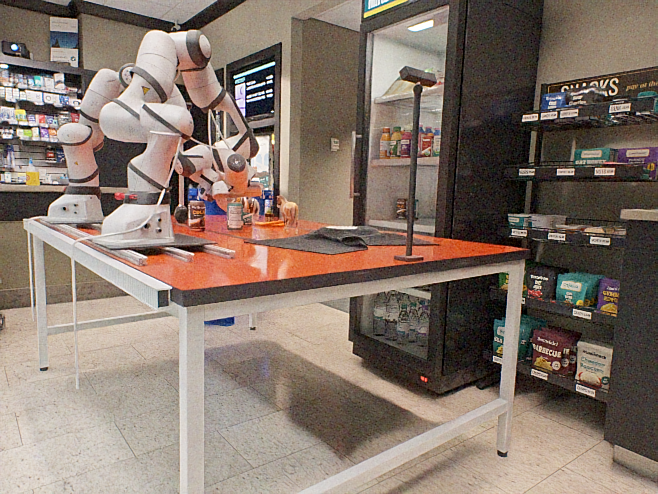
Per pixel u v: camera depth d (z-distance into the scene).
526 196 2.500
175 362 2.555
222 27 5.185
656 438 1.565
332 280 1.096
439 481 1.589
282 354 2.719
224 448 1.745
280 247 1.480
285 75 4.256
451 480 1.597
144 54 1.360
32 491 1.488
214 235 1.786
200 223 1.909
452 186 2.068
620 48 2.119
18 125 5.313
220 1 5.008
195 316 0.901
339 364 2.594
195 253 1.321
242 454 1.709
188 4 5.192
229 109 1.702
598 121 1.959
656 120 1.913
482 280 2.295
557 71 2.339
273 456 1.702
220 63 5.277
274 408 2.063
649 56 2.035
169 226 1.358
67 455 1.681
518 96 2.284
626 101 1.845
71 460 1.652
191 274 1.019
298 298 1.052
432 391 2.287
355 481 1.245
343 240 1.588
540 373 2.053
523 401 2.214
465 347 2.277
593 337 2.060
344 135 4.647
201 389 0.928
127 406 2.048
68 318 3.306
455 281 2.166
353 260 1.281
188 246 1.437
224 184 1.888
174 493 1.490
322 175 4.544
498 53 2.148
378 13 2.320
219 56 5.287
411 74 1.208
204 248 1.357
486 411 1.628
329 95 4.479
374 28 2.342
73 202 1.920
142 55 1.362
